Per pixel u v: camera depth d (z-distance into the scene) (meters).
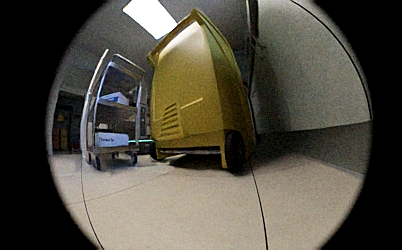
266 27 0.278
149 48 1.723
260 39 0.424
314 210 0.064
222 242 0.082
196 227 0.122
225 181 0.338
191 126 0.516
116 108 0.562
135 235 0.068
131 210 0.138
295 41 0.162
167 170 0.540
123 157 1.040
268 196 0.183
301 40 0.132
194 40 0.563
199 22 0.482
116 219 0.084
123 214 0.111
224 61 0.629
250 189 0.245
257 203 0.170
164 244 0.070
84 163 0.386
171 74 0.694
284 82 0.373
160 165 0.672
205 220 0.143
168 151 0.754
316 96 0.177
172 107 0.615
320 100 0.162
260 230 0.089
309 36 0.090
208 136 0.490
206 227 0.122
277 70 0.402
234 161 0.368
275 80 0.472
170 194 0.257
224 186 0.298
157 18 0.949
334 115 0.112
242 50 2.237
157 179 0.385
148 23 0.986
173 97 0.654
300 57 0.184
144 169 0.542
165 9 0.798
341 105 0.080
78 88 1.254
